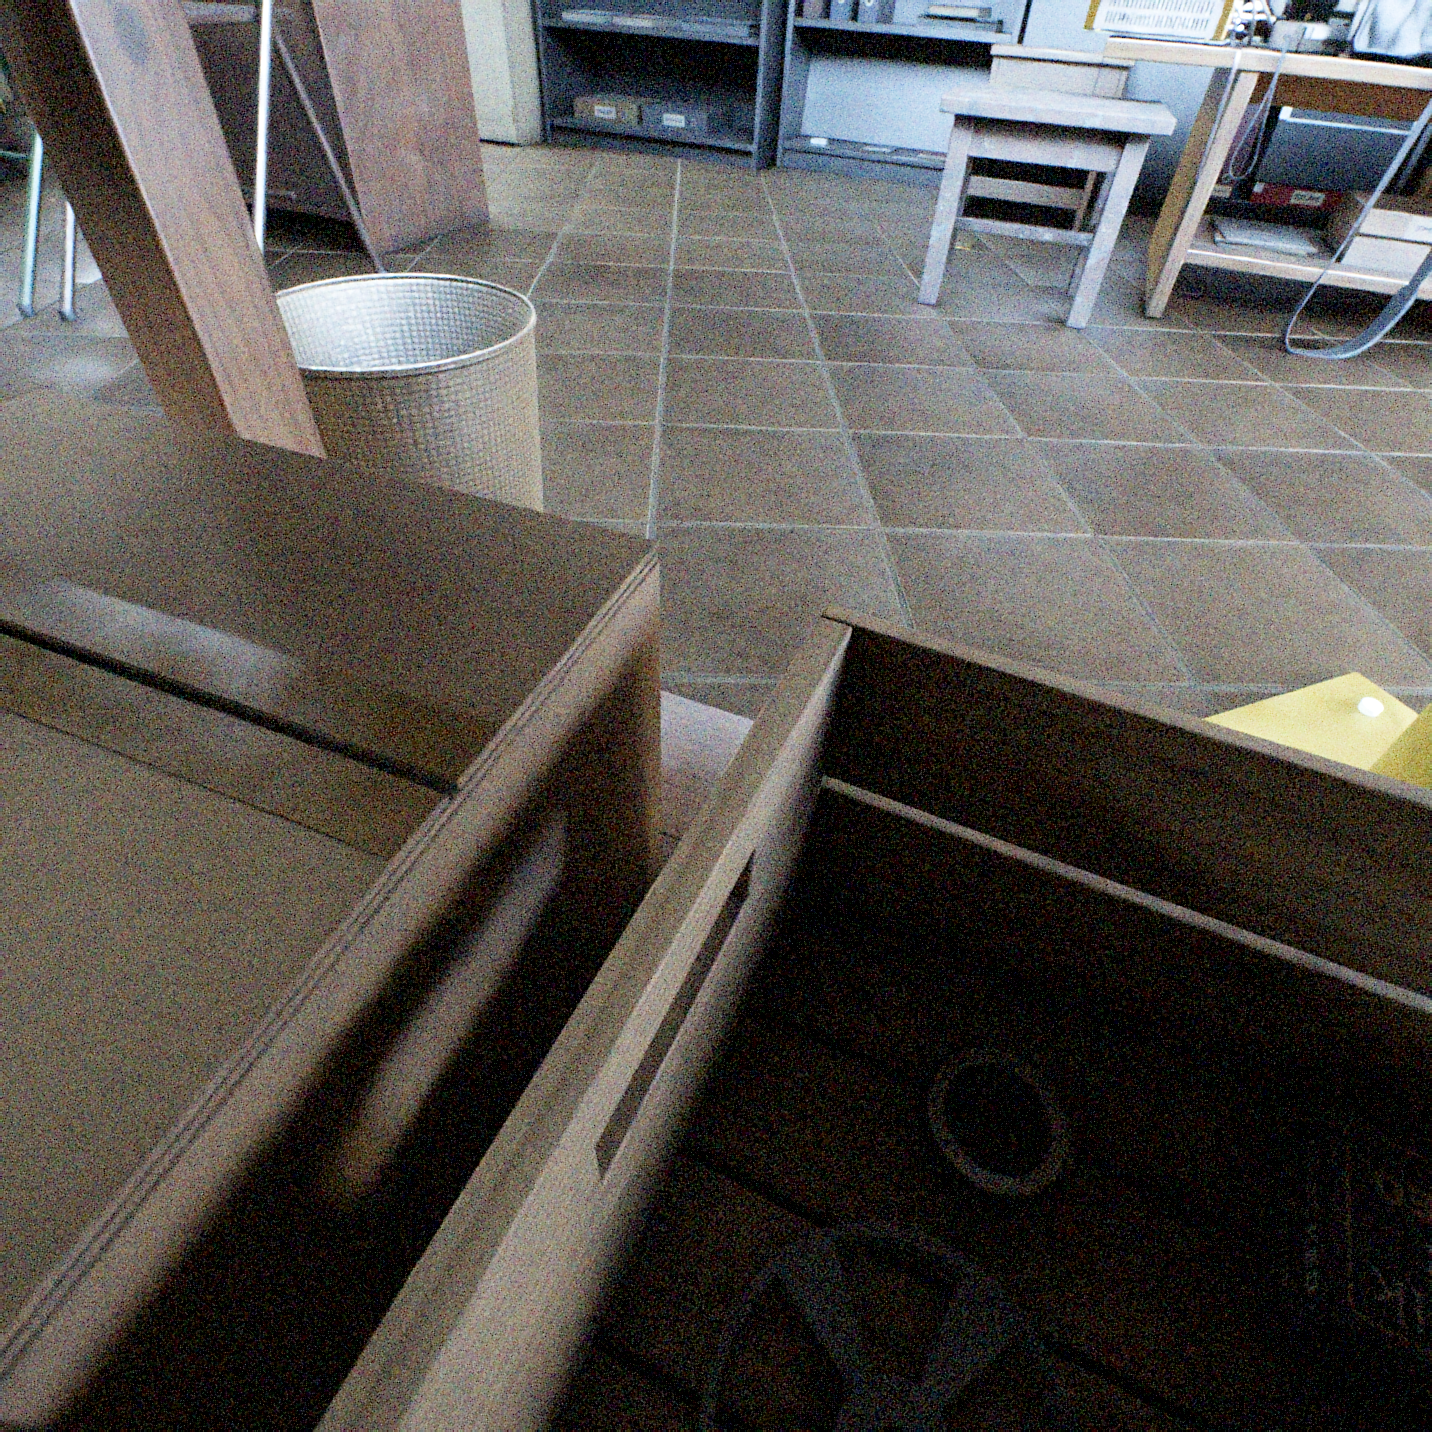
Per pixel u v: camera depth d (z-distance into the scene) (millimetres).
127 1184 138
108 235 431
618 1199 237
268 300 488
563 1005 345
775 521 1048
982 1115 349
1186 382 1520
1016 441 1276
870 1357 280
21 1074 150
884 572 973
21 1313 125
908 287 1888
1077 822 310
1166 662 872
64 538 282
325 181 1779
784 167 2990
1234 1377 281
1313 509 1160
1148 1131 340
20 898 177
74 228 1424
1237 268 1803
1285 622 942
